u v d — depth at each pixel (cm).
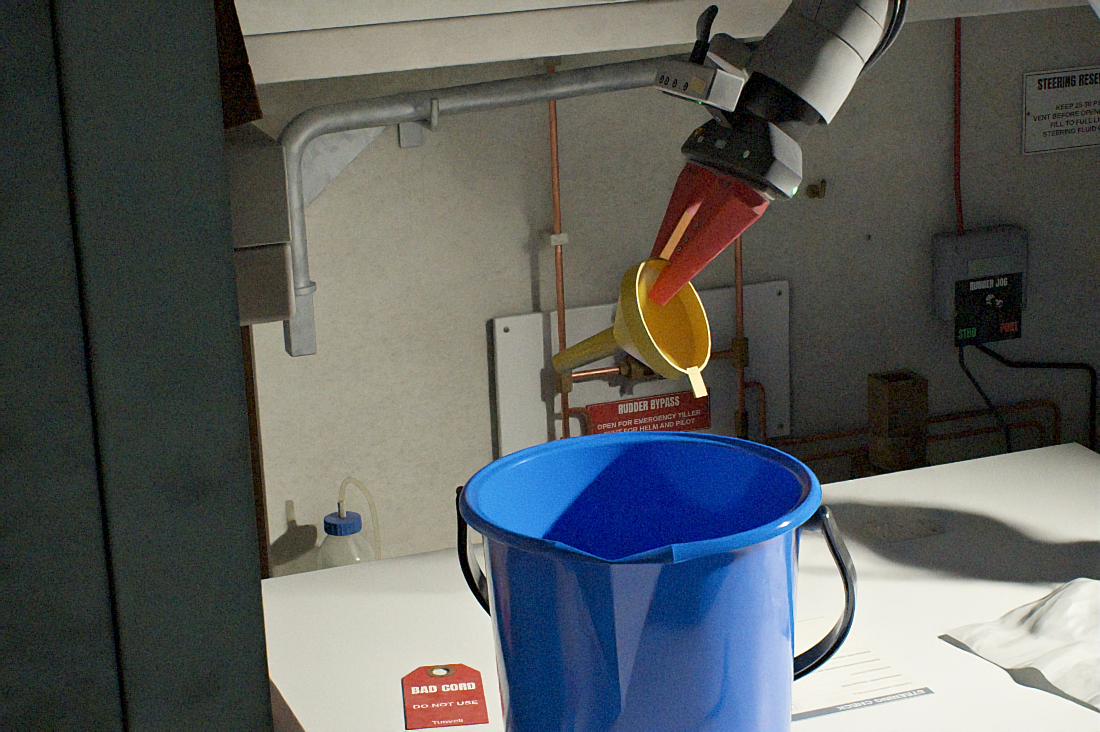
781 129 168.0
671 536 189.4
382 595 228.7
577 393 293.9
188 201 27.0
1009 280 306.8
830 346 306.1
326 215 278.3
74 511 27.5
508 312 289.5
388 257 282.3
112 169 26.6
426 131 279.8
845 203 301.4
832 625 216.5
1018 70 304.9
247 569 28.4
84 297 27.0
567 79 274.3
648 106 288.7
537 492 185.8
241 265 141.5
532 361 290.7
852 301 305.5
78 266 27.0
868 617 218.4
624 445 187.9
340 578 233.5
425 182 281.4
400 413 288.1
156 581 28.0
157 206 26.8
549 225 288.3
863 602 221.9
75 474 27.3
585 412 293.3
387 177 279.7
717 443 186.1
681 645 167.4
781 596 171.9
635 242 292.8
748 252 298.5
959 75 299.9
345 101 275.5
